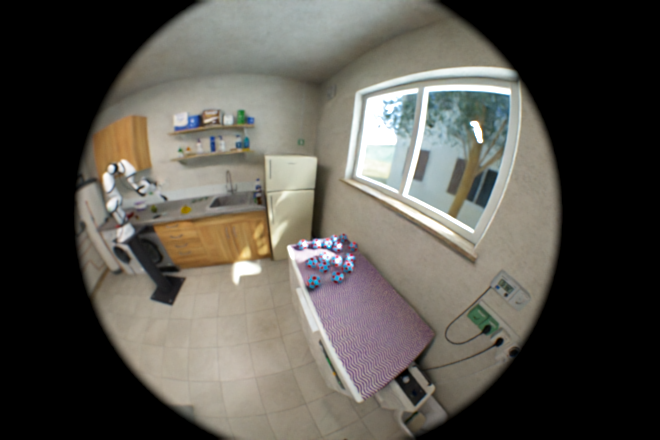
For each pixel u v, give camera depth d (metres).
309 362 0.801
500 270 0.260
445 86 0.403
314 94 1.535
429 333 0.420
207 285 1.294
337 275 0.713
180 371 0.382
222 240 1.414
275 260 1.822
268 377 0.632
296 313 1.236
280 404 0.441
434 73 0.382
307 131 1.780
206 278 1.376
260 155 1.688
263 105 1.380
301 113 1.618
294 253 0.933
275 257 1.796
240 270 1.625
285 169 1.314
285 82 1.318
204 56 0.545
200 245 1.308
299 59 0.897
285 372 0.697
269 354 0.818
